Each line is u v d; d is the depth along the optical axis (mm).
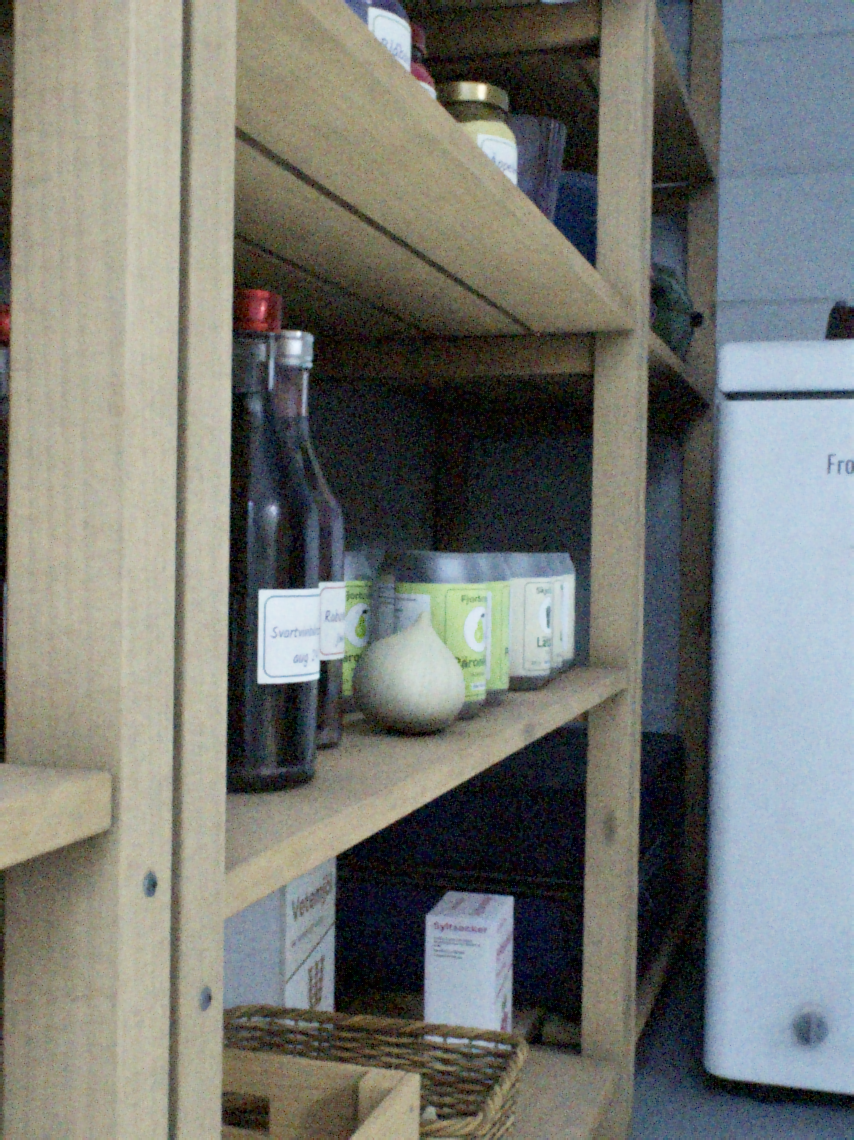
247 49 626
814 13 2134
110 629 442
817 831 1522
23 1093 453
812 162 2138
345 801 666
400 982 1633
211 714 499
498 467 2290
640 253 1425
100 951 444
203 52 482
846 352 1502
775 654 1532
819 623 1518
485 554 1061
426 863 1622
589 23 1434
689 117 1825
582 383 1886
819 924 1523
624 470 1424
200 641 490
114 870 442
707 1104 1576
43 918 450
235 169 829
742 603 1542
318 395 1789
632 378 1420
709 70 2138
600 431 1430
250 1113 1046
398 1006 1590
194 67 477
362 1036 1228
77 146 443
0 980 511
